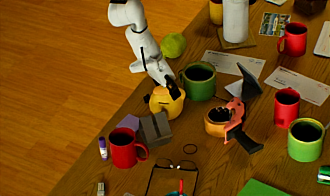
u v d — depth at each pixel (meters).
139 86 2.372
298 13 2.644
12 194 3.024
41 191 3.029
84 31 3.932
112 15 1.974
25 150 3.231
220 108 2.191
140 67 2.051
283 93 2.178
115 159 2.067
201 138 2.162
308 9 2.623
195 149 2.128
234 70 2.402
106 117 3.371
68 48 3.819
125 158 2.054
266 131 2.166
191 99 2.299
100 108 3.424
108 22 3.983
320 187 1.975
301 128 2.106
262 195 1.956
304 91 2.296
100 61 3.710
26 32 3.966
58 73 3.656
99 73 3.633
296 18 2.619
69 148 3.225
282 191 1.975
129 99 2.324
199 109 2.264
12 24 4.040
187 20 3.947
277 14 2.645
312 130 2.101
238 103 2.182
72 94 3.518
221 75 2.388
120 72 3.628
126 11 1.958
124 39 3.847
